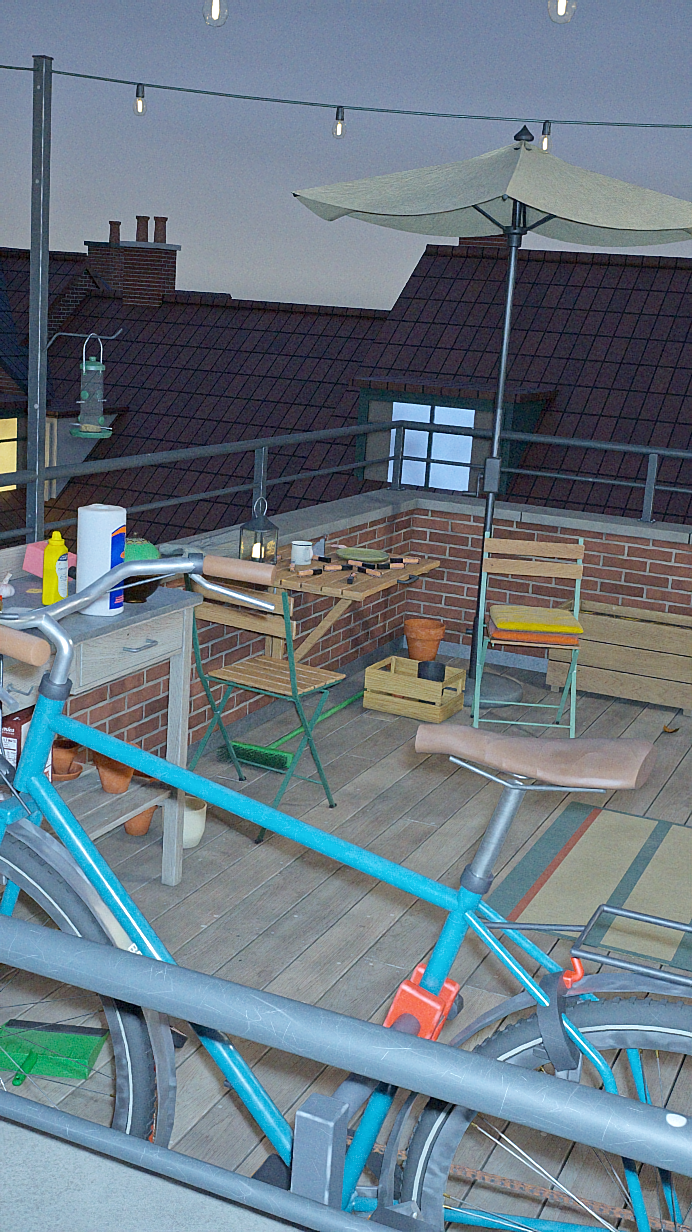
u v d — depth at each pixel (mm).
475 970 3640
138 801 3828
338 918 3871
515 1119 1049
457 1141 1682
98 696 4420
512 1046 1614
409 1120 2934
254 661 4748
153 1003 1173
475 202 4916
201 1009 1152
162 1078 1861
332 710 5712
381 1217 1613
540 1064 1616
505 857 4383
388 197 5320
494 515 6613
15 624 1744
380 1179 1719
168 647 3759
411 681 5757
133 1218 1400
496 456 5964
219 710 4685
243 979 3486
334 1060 1107
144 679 4668
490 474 5969
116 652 3519
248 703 5433
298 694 4426
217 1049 1798
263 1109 1788
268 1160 2018
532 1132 2923
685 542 6258
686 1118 1013
